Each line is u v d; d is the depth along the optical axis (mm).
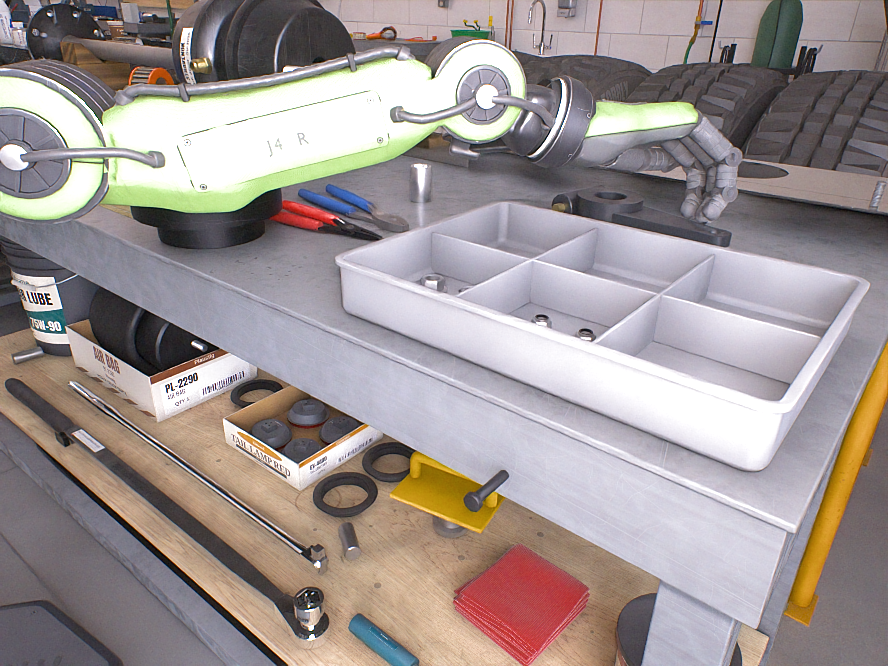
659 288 625
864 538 1622
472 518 1224
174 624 1350
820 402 452
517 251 712
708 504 374
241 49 941
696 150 534
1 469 1780
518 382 466
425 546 1285
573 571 1237
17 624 1052
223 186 430
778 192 784
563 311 567
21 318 2611
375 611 1145
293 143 430
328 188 907
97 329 1757
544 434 435
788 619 1399
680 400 387
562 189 978
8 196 402
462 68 429
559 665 1061
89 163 404
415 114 429
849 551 1581
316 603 1094
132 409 1693
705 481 373
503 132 457
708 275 594
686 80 1396
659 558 409
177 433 1603
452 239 620
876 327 564
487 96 428
